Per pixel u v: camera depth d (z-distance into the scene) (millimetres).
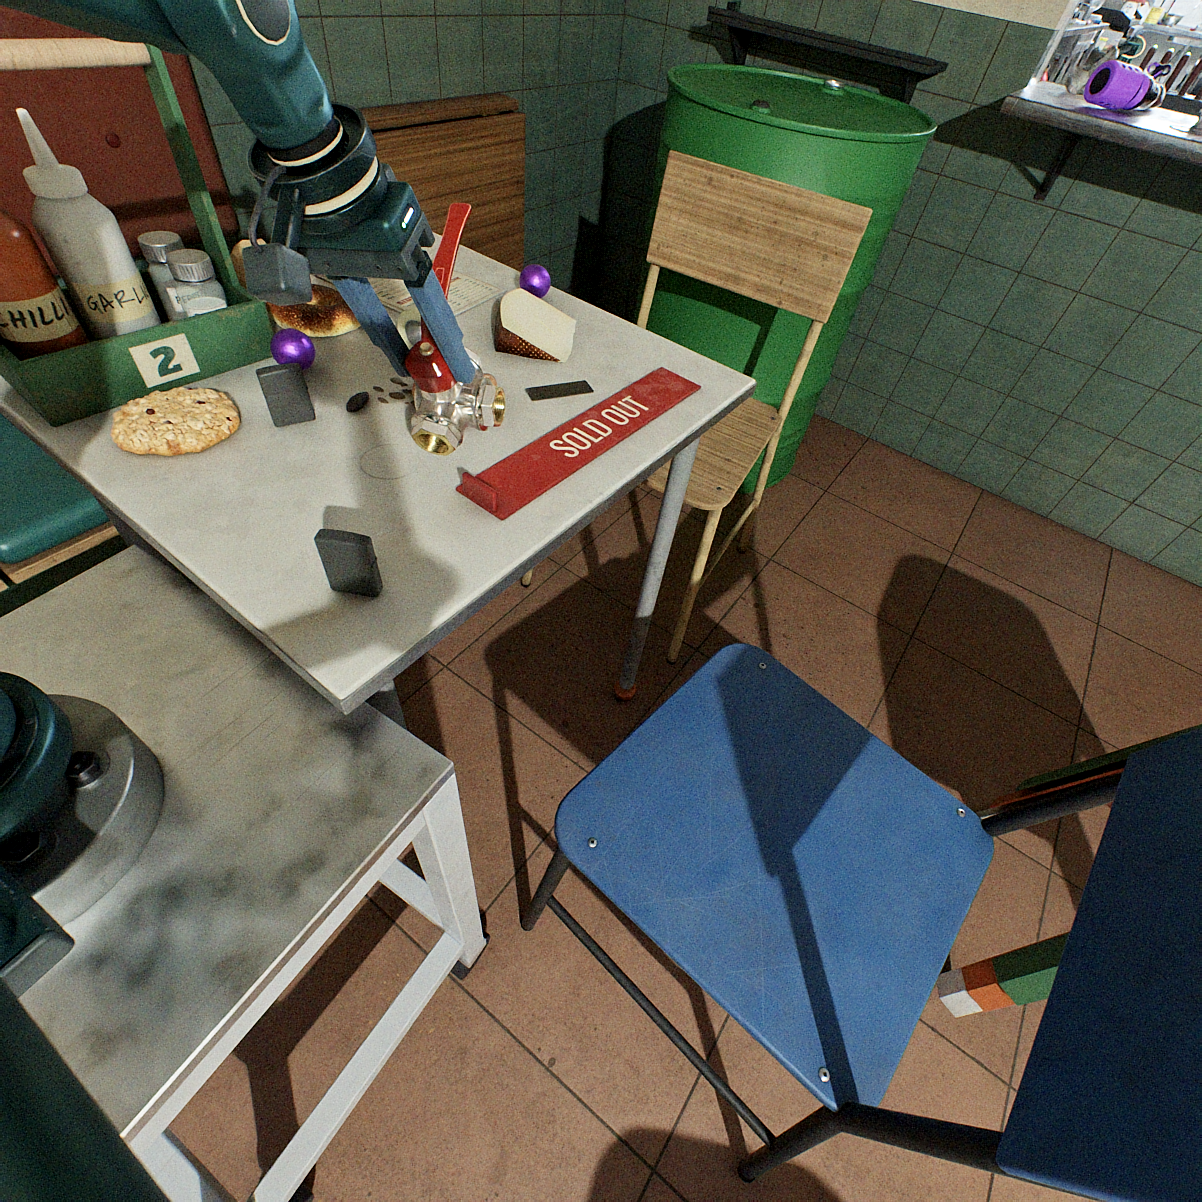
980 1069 948
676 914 621
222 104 1143
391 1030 724
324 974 923
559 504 570
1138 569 1824
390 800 428
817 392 1662
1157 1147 306
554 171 1912
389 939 963
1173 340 1531
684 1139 850
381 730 461
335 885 388
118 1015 333
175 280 593
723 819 693
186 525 496
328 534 432
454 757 1174
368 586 461
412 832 450
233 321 620
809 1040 564
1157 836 470
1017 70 1421
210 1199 617
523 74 1641
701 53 1760
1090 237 1511
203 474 537
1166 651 1609
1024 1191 859
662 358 779
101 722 392
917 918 648
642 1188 813
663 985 969
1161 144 1195
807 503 1836
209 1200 616
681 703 787
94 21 264
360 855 402
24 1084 145
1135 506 1783
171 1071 321
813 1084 543
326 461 569
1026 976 848
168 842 392
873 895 658
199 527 496
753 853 672
